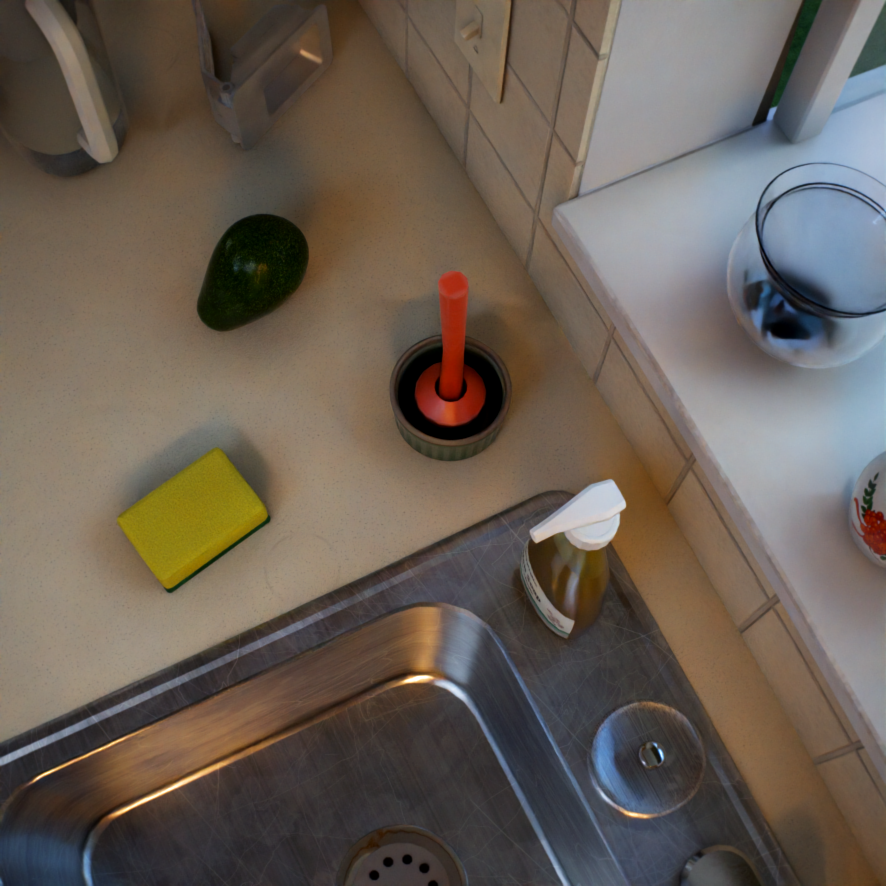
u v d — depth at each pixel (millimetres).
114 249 980
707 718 846
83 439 918
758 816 820
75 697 846
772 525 737
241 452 917
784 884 802
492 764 1015
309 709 1001
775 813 824
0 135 1022
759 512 740
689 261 804
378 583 878
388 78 1048
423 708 1032
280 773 1009
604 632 869
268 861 982
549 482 913
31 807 854
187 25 1068
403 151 1019
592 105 726
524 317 963
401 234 989
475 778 1011
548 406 935
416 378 935
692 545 890
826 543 733
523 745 930
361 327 957
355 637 880
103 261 976
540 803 960
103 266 974
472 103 919
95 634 863
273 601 875
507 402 887
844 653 708
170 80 1044
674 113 782
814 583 724
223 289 891
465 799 1004
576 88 729
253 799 1000
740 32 725
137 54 1055
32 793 841
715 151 838
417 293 969
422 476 913
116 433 921
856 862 811
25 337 950
